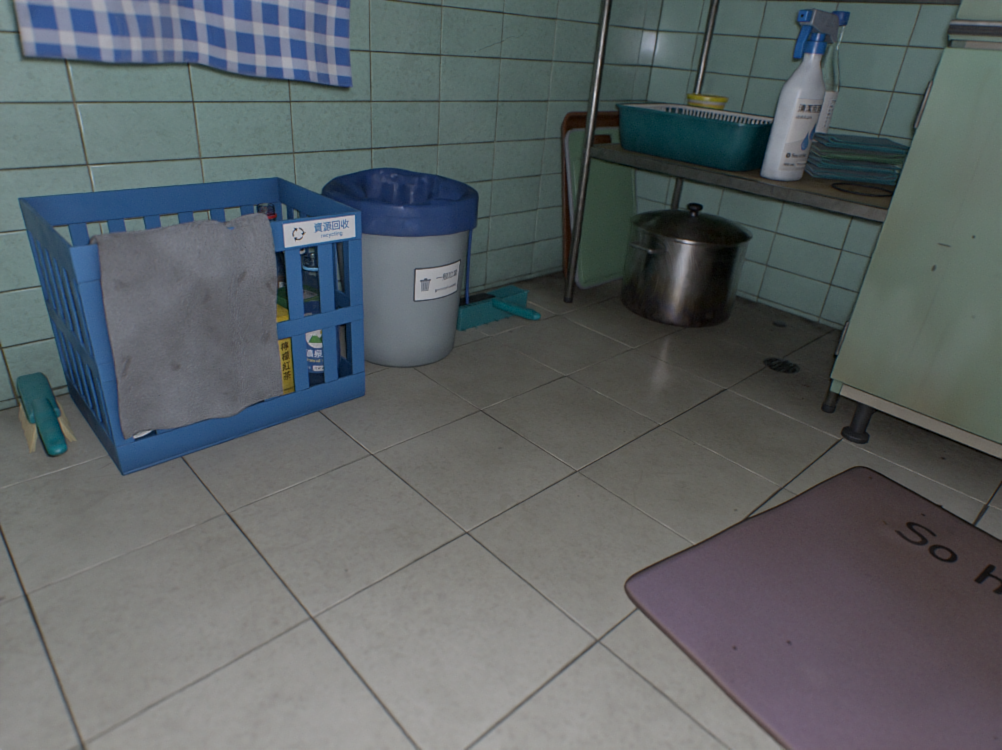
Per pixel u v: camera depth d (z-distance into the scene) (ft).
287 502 2.656
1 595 2.140
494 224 4.837
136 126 3.022
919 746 1.889
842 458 3.266
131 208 3.080
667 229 4.440
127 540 2.401
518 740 1.831
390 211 3.260
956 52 2.545
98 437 2.928
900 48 4.108
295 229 2.820
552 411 3.466
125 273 2.388
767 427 3.485
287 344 3.262
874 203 3.330
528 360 3.992
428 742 1.805
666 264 4.472
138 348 2.535
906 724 1.949
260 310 2.824
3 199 2.789
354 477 2.835
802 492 2.960
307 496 2.699
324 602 2.214
